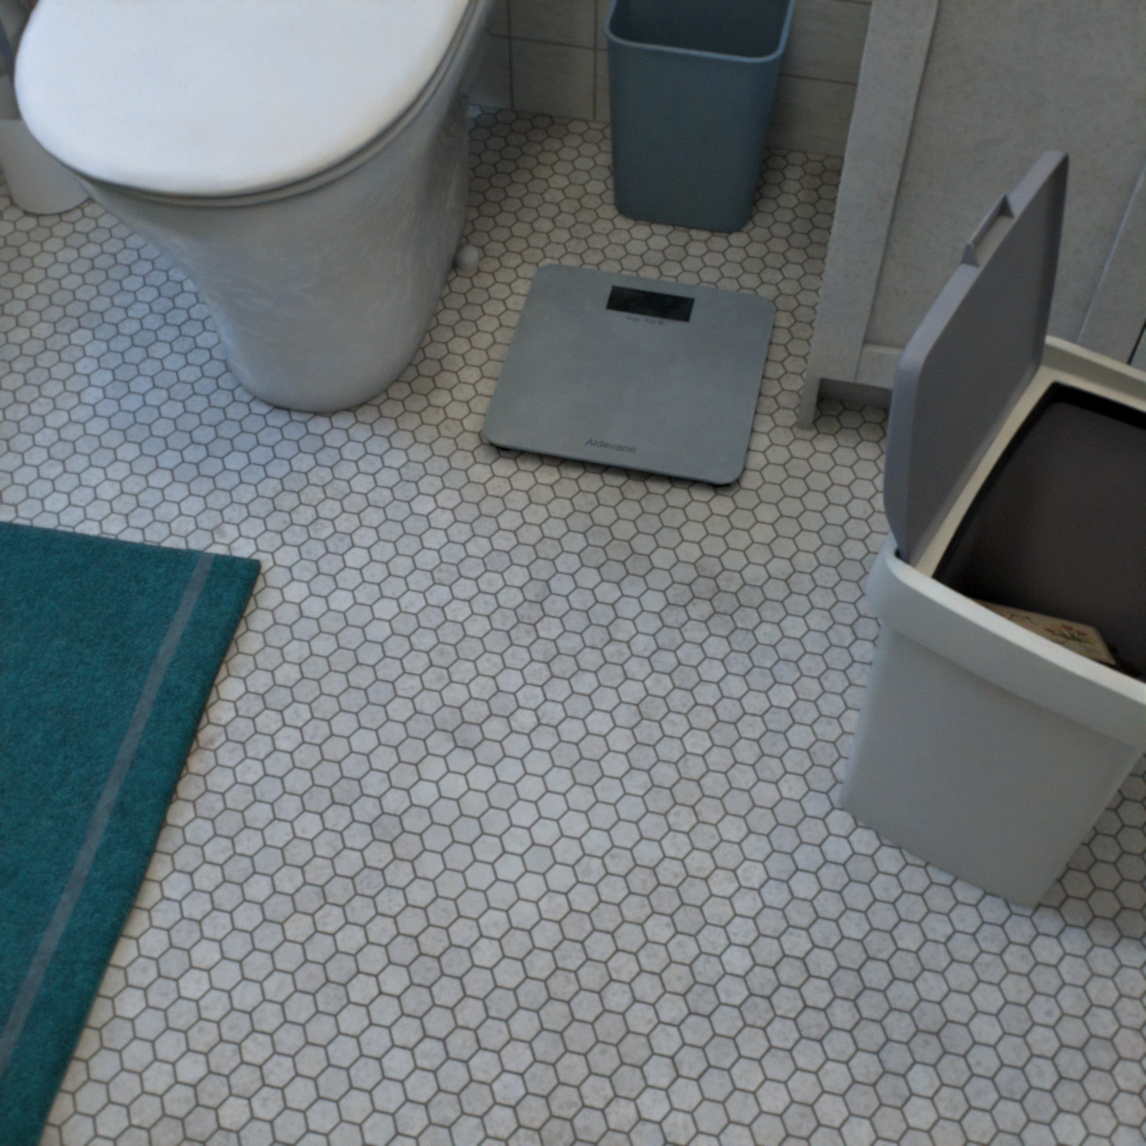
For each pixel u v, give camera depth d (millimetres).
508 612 1511
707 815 1382
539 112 1958
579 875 1348
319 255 1376
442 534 1567
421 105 1308
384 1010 1277
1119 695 1024
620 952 1307
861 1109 1230
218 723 1438
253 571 1521
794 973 1296
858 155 1326
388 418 1659
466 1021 1272
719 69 1632
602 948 1309
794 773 1407
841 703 1450
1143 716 1026
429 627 1501
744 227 1836
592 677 1467
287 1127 1222
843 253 1416
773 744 1424
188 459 1626
